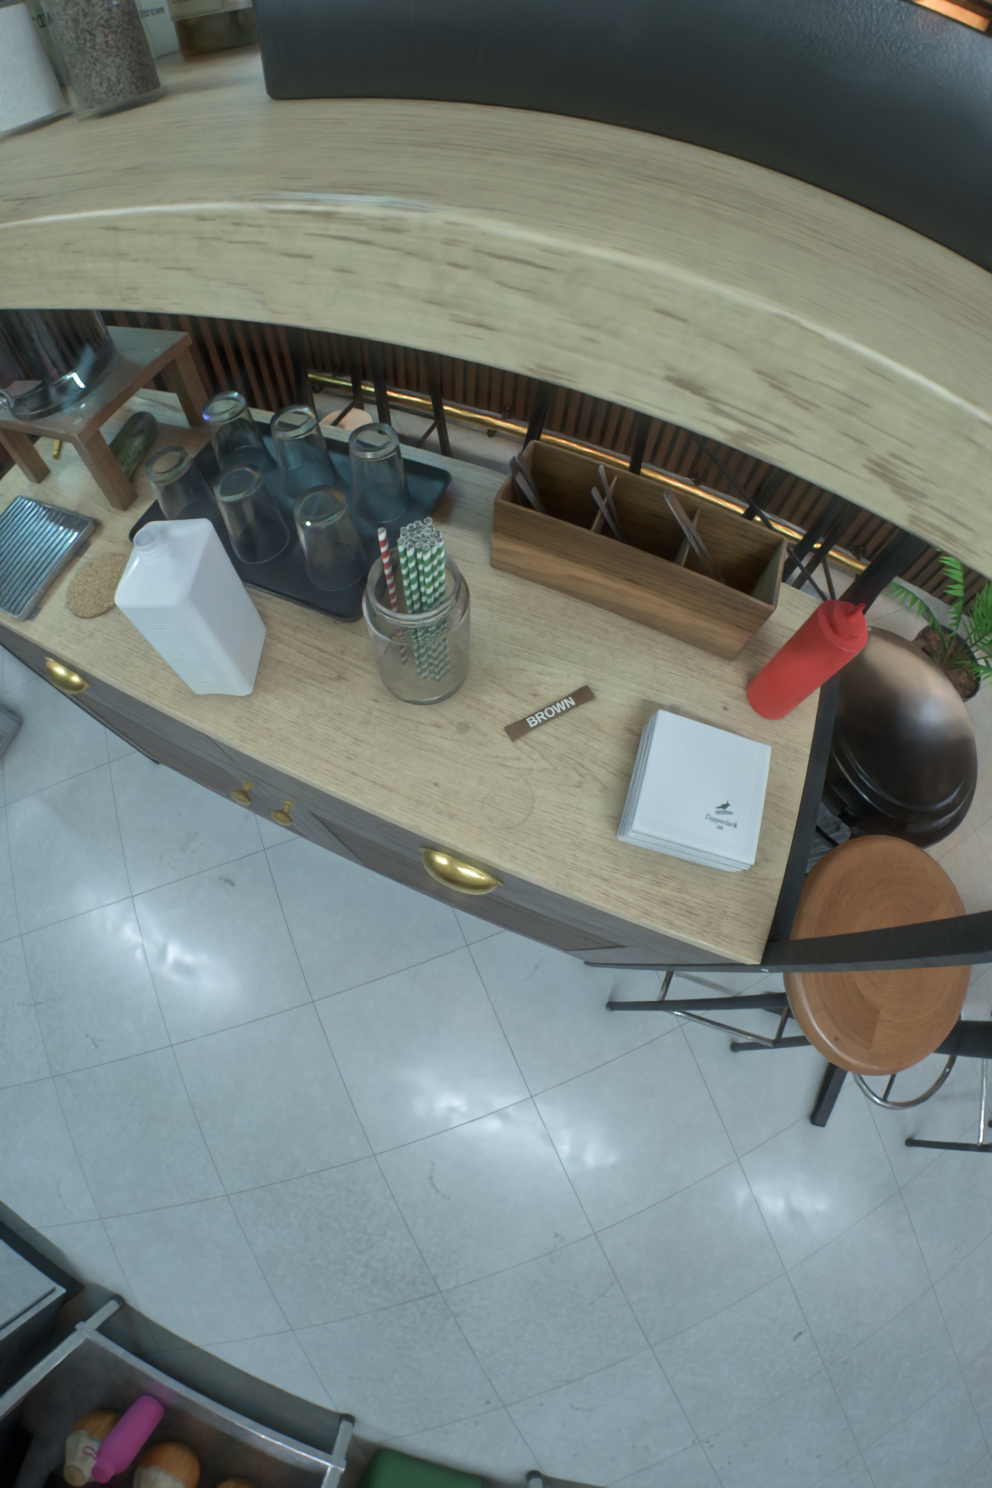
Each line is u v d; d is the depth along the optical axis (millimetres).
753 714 602
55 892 1293
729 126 93
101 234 81
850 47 65
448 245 72
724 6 68
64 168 96
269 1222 1040
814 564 1556
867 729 998
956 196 83
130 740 1203
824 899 678
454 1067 1227
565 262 70
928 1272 995
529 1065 1238
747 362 73
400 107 105
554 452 590
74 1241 939
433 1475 748
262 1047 1208
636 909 518
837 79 73
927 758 984
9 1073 1090
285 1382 860
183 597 413
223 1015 1228
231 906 1330
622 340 78
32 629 591
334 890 1366
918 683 1049
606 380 86
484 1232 1073
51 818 1367
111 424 736
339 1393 862
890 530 1611
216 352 1241
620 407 1673
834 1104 1176
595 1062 1247
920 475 74
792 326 65
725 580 654
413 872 965
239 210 73
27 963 1211
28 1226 930
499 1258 1047
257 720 566
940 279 82
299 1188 1083
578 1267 1043
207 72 166
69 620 599
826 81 74
